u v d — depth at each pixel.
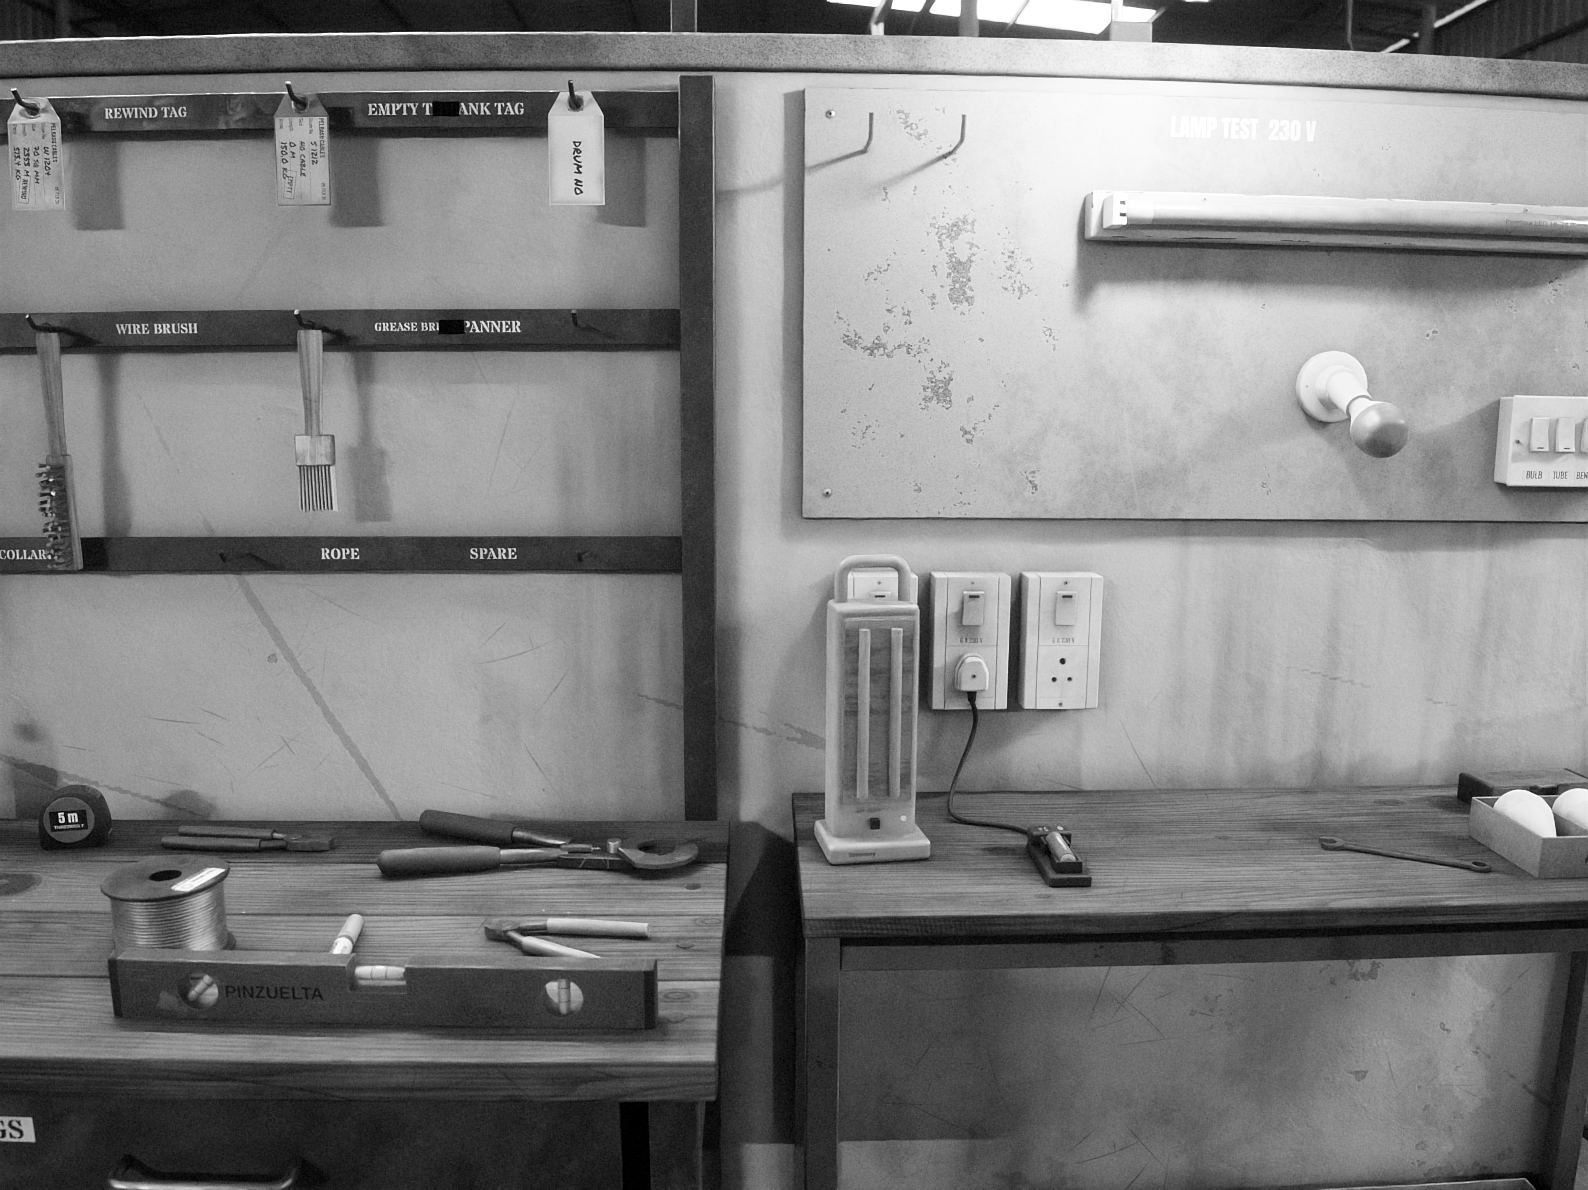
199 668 1.493
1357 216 1.377
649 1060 0.950
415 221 1.417
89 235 1.405
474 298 1.433
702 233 1.388
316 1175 0.973
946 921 1.175
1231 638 1.532
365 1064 0.941
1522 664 1.551
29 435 1.440
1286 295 1.451
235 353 1.434
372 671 1.501
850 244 1.425
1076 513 1.485
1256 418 1.474
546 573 1.489
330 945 1.142
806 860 1.314
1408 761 1.567
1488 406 1.481
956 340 1.447
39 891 1.250
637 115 1.378
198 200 1.404
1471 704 1.557
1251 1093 1.636
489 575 1.487
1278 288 1.449
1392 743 1.562
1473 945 1.214
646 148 1.413
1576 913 1.199
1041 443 1.470
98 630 1.481
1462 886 1.236
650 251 1.432
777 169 1.422
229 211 1.407
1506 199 1.441
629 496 1.477
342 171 1.405
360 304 1.430
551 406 1.457
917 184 1.416
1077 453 1.473
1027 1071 1.619
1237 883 1.251
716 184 1.422
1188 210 1.370
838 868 1.292
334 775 1.521
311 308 1.428
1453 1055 1.639
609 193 1.419
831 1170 1.225
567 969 0.990
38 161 1.325
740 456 1.474
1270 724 1.552
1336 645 1.538
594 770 1.531
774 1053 1.602
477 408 1.454
